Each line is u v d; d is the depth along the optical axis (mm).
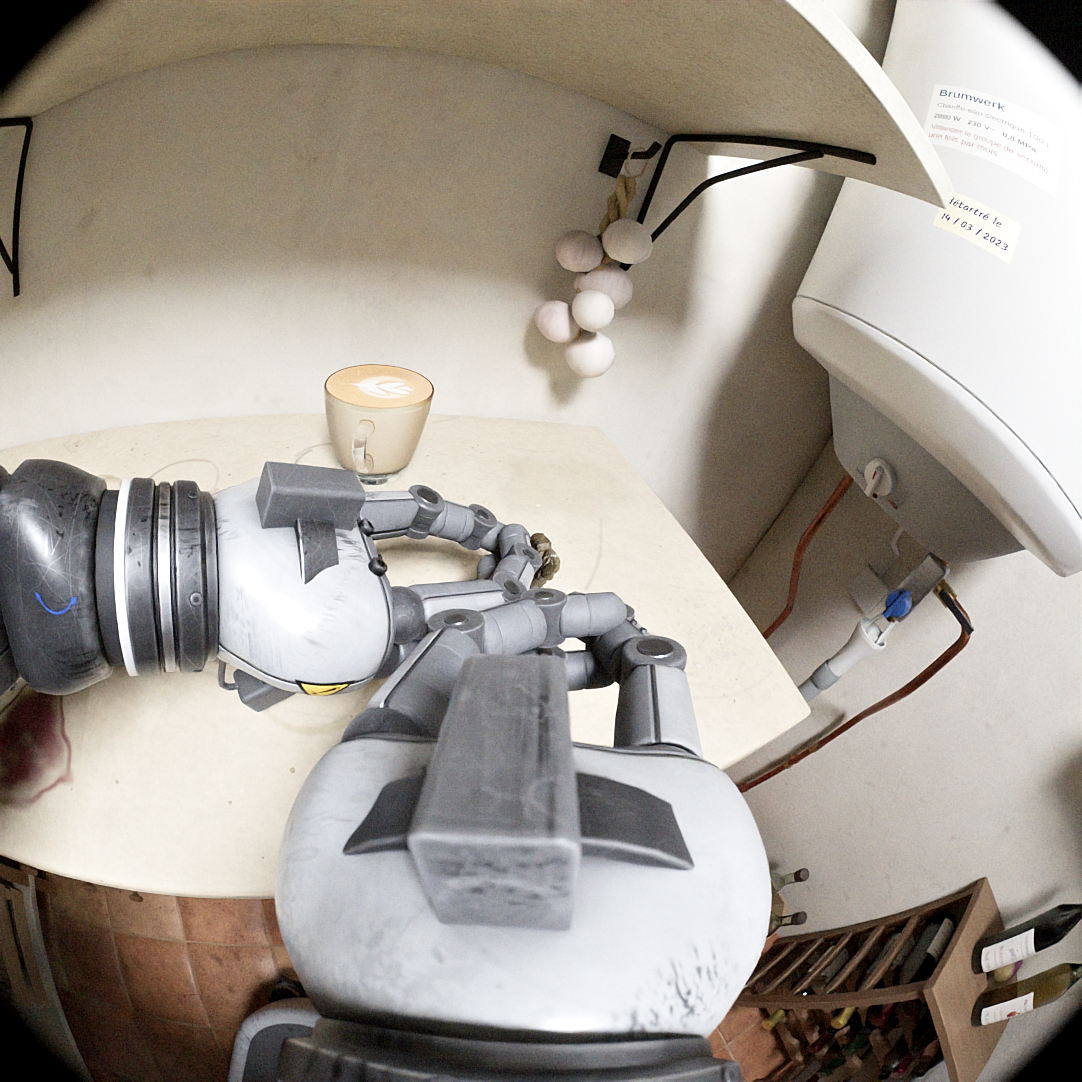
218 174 176
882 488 328
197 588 84
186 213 185
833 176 319
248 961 430
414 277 321
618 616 145
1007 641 396
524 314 385
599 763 62
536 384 450
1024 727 335
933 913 355
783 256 406
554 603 140
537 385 452
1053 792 237
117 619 69
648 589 319
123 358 236
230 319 273
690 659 277
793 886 731
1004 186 81
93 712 122
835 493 517
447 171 257
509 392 446
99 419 256
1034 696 329
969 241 134
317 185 225
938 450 231
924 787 501
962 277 152
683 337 463
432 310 350
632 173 298
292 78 140
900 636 601
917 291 190
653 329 443
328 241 266
